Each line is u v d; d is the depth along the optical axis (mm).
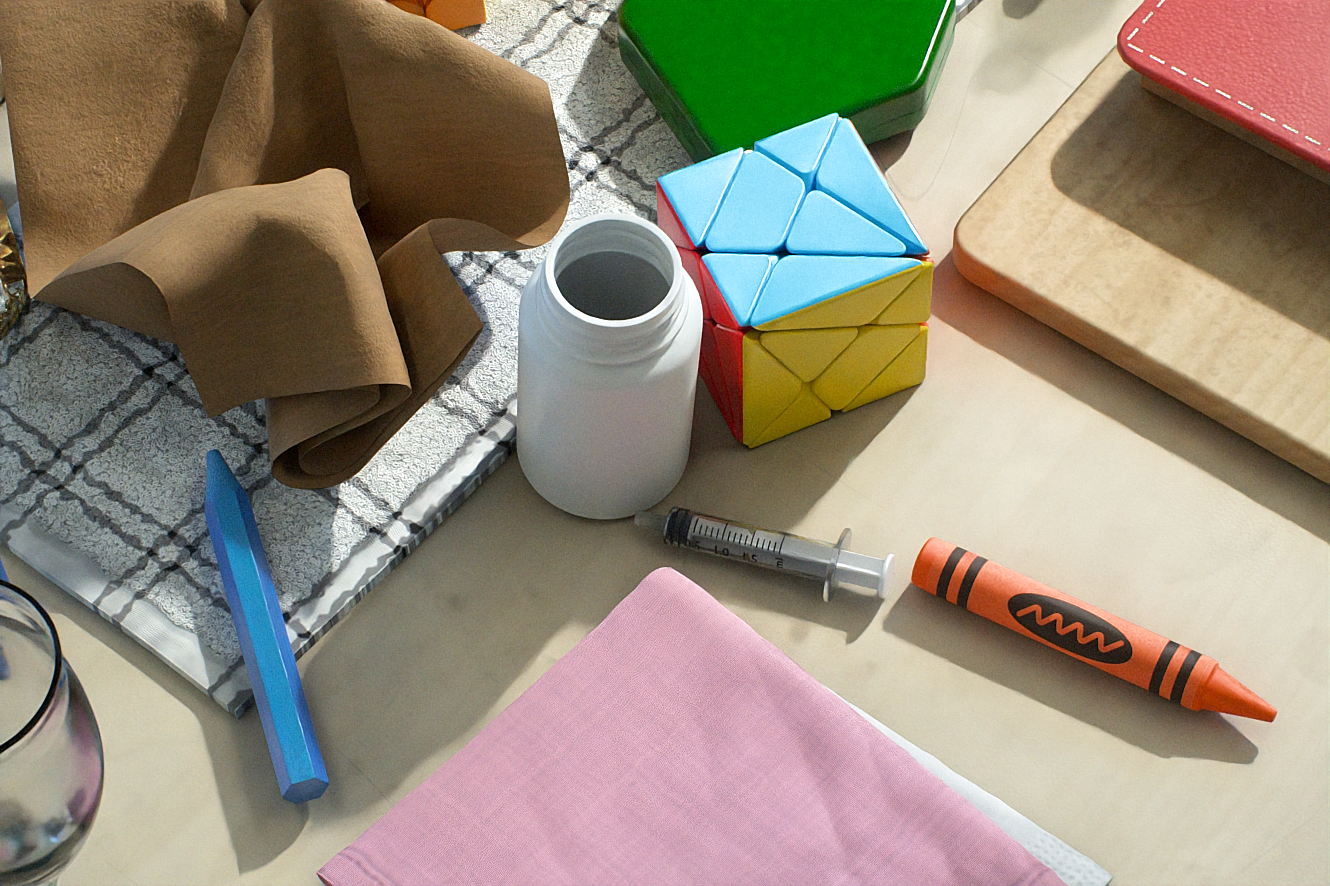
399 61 891
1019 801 821
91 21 930
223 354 865
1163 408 889
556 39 969
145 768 836
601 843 809
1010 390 894
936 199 934
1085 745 829
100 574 866
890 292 853
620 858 806
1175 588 855
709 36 939
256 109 896
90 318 916
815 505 875
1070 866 804
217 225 842
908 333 873
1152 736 830
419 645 854
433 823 815
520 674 848
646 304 862
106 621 863
